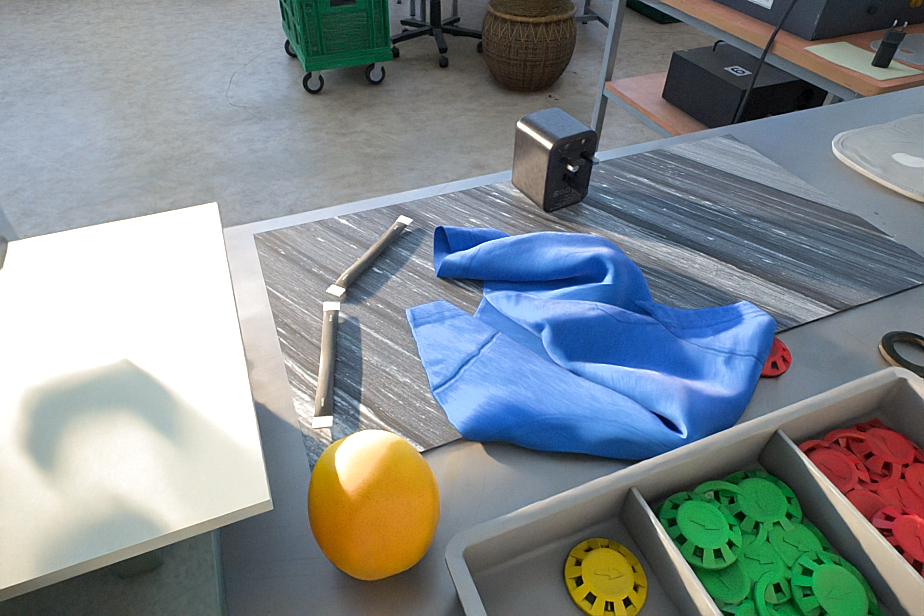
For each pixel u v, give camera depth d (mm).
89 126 2501
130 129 2483
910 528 291
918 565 287
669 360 387
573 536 307
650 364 384
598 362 382
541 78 2696
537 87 2757
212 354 303
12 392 285
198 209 401
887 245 498
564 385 365
